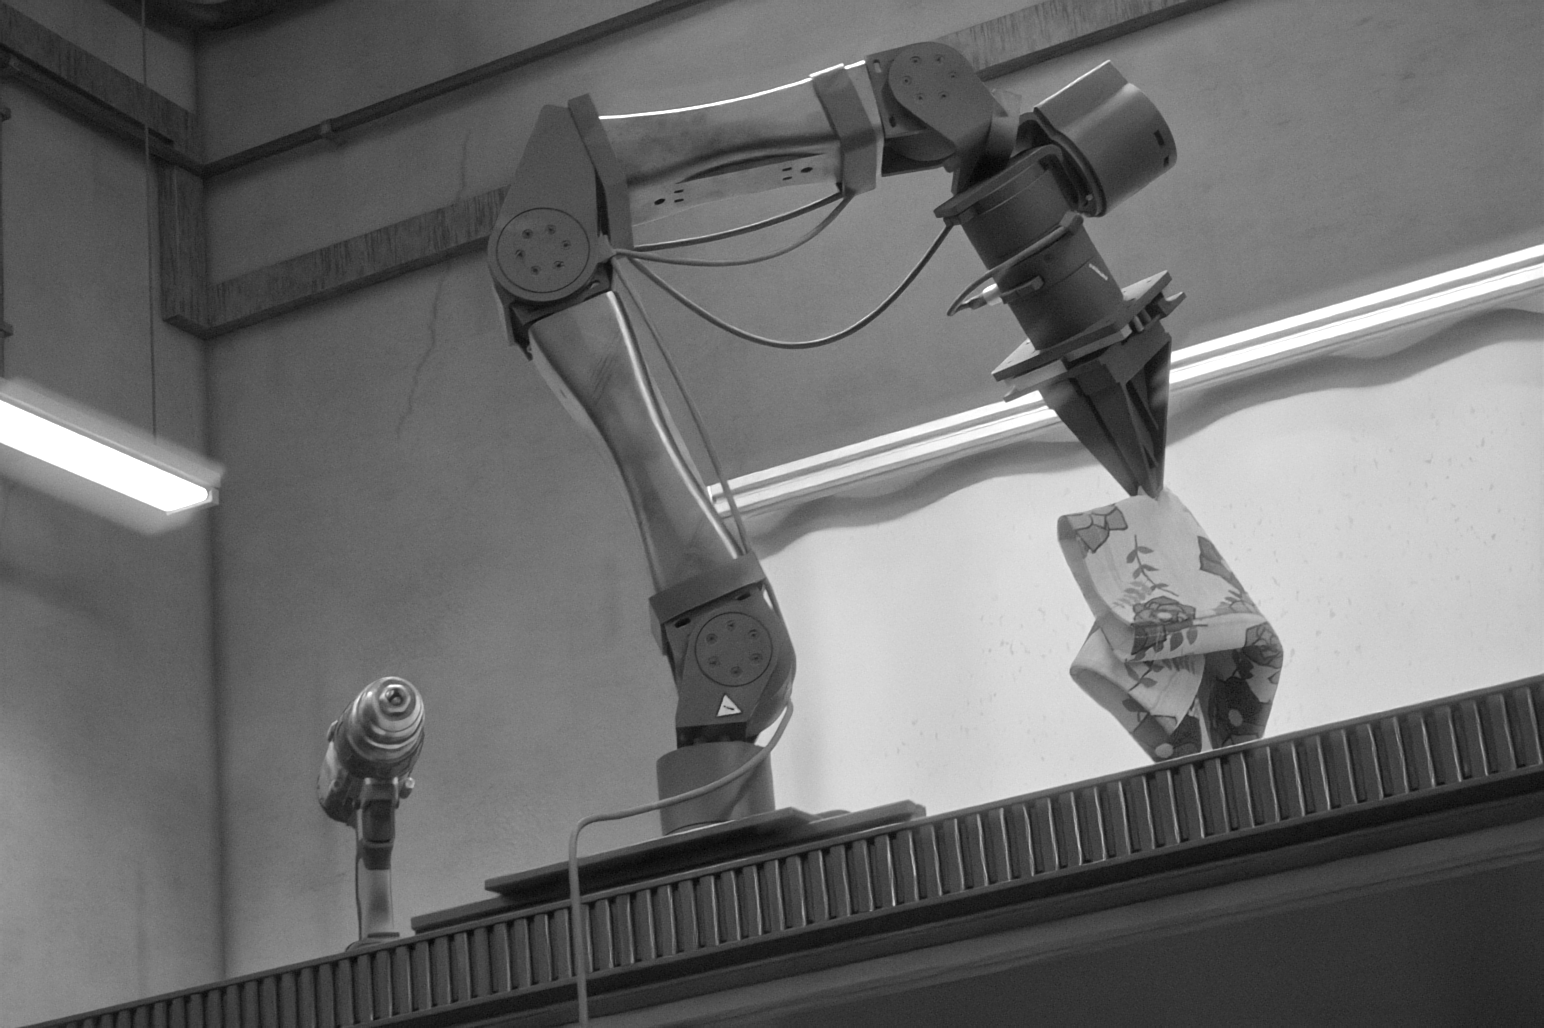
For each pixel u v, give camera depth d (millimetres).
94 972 6217
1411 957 1836
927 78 1877
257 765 6696
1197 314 5934
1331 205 5864
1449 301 2599
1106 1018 1919
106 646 6506
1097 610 1830
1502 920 1764
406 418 6758
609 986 1637
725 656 1746
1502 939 1813
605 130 1867
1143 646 1797
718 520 1782
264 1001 1716
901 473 2837
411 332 6815
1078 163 1867
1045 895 1540
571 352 1814
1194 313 5938
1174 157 1892
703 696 1737
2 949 5996
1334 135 5900
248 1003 1720
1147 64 6131
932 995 1804
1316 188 5888
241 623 6820
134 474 5839
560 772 6330
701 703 1736
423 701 6537
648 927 1612
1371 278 5786
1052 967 1764
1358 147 5870
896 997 1799
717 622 1752
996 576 2779
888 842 1560
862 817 1617
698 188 1882
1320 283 5832
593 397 1805
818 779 2815
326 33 7166
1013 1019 1893
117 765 6441
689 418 6414
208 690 6780
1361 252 5809
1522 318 2619
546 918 1644
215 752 6748
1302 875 1494
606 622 6375
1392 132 5845
